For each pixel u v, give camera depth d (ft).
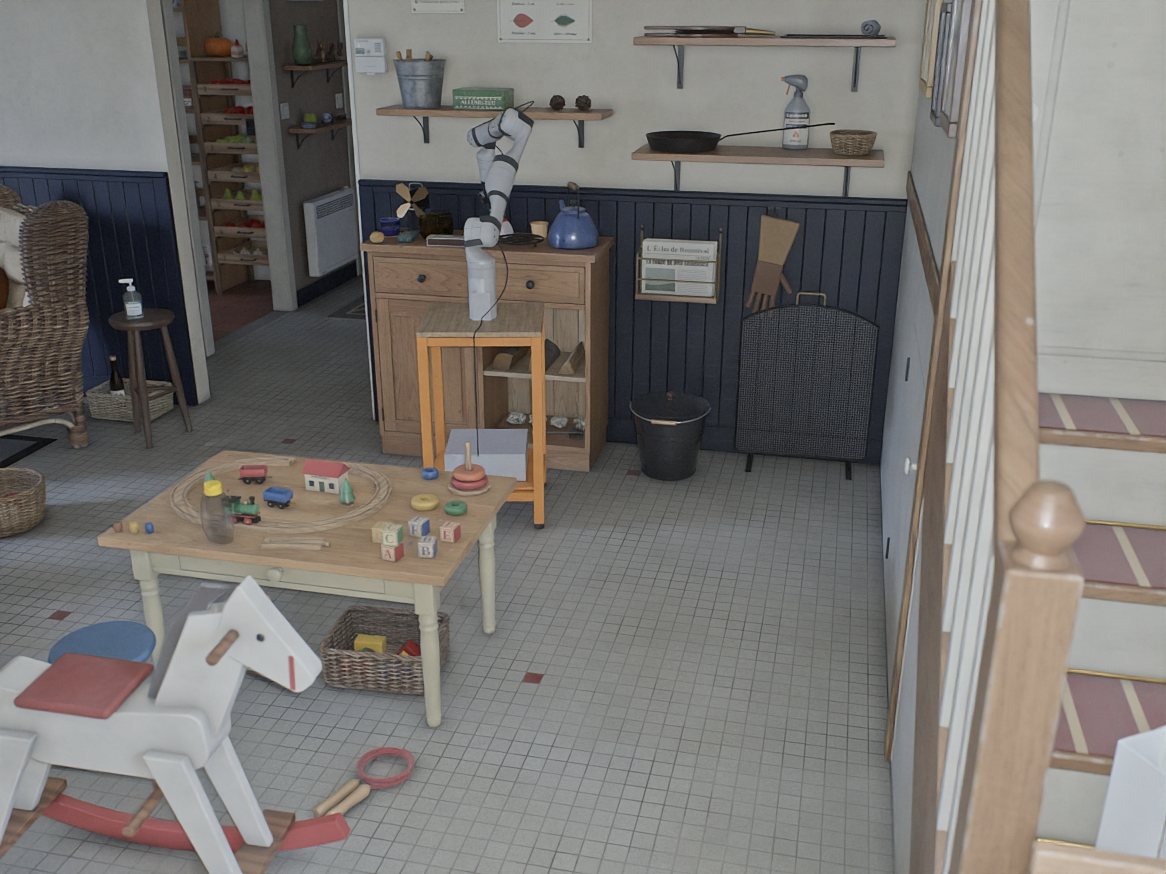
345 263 23.096
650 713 9.379
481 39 13.755
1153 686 6.444
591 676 9.893
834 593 11.289
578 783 8.536
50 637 10.491
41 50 15.137
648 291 14.076
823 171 13.391
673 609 10.988
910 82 12.828
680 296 13.936
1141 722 6.121
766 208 13.626
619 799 8.365
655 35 12.673
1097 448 6.872
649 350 14.609
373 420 15.952
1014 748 4.197
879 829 8.065
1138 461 6.843
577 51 13.546
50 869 7.684
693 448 13.838
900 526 9.871
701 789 8.473
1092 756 5.859
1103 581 6.321
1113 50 6.623
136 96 15.060
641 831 8.042
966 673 5.263
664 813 8.221
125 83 15.030
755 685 9.765
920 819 6.336
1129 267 7.026
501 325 12.069
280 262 21.267
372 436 15.363
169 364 15.096
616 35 13.378
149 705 6.821
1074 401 7.288
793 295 13.927
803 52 12.974
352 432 15.505
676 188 13.814
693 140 12.721
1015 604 3.994
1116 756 5.418
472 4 13.631
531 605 11.058
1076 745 5.931
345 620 10.122
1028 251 5.012
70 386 14.689
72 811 7.887
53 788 7.857
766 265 13.714
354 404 16.587
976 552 5.047
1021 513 3.944
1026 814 4.285
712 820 8.152
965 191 6.843
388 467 10.429
